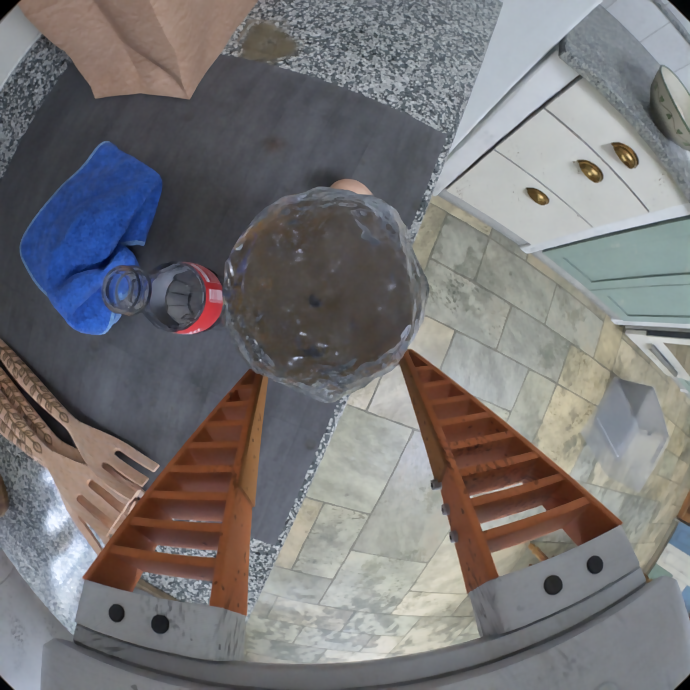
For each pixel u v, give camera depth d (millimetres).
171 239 273
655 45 300
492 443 79
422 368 110
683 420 1670
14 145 213
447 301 1256
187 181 269
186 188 270
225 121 266
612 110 386
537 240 1108
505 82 486
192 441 86
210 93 259
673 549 1676
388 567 1357
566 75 385
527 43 355
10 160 220
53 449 236
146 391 284
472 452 81
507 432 80
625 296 1081
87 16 110
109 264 232
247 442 86
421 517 1345
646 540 1800
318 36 266
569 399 1401
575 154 582
